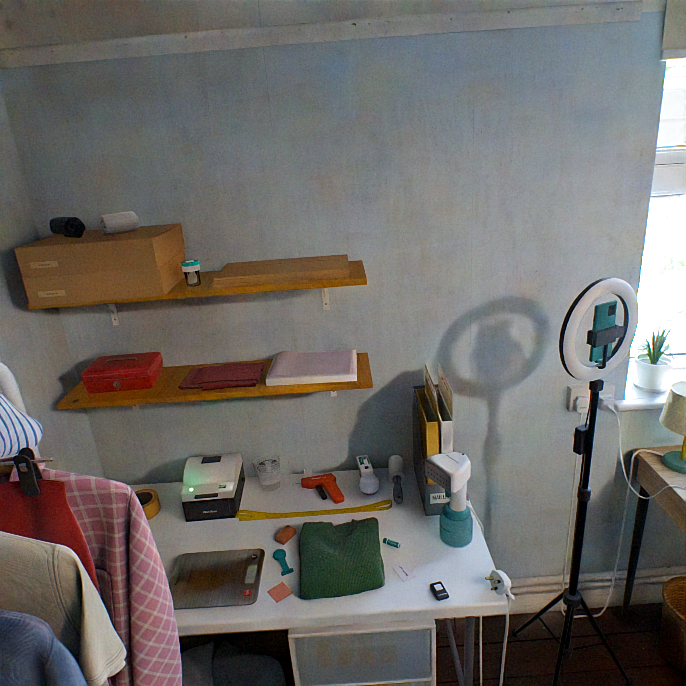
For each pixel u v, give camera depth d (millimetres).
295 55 1392
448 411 1528
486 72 1415
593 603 2064
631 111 1456
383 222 1550
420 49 1393
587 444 1454
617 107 1451
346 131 1461
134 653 887
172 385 1553
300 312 1642
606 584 2030
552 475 1873
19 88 1405
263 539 1517
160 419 1764
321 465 1839
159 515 1651
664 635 1835
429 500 1543
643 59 1410
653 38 1392
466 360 1710
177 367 1682
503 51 1398
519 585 2029
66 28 1358
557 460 1852
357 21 1353
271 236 1558
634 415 1795
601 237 1578
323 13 1359
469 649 1364
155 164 1481
